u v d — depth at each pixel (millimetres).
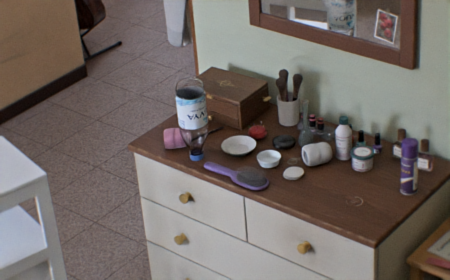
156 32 5939
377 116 3140
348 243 2796
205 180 3054
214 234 3173
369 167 2996
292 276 3018
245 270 3154
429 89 2964
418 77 2970
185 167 3092
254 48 3351
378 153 3078
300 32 3158
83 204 4479
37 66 5232
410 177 2850
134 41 5856
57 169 4740
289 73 3300
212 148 3171
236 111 3222
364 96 3137
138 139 3249
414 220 2887
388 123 3124
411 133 3083
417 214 2891
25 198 3047
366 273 2804
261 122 3285
